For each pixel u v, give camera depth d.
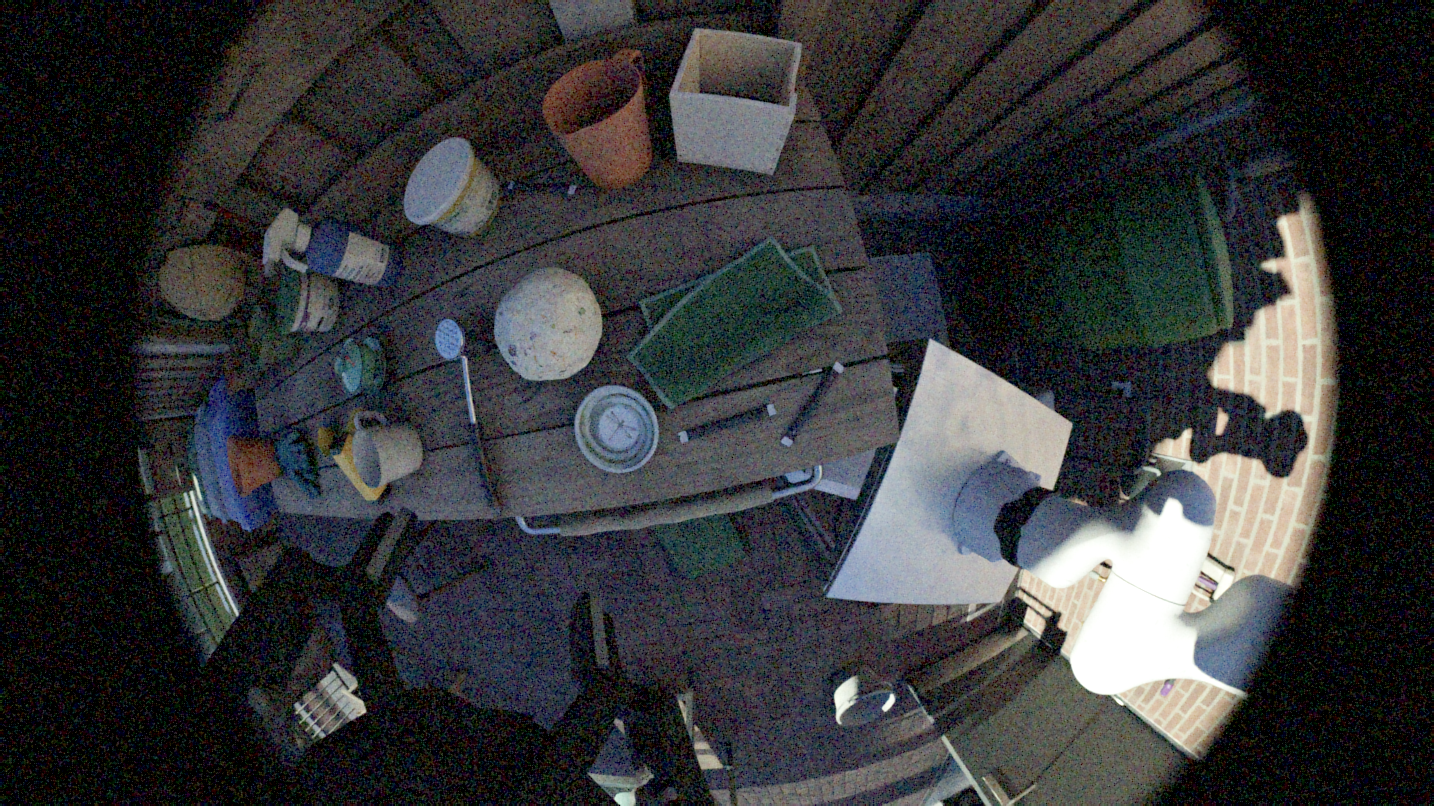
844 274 0.398
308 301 0.256
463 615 1.129
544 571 1.161
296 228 0.145
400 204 0.346
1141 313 0.427
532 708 1.163
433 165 0.258
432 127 0.258
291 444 0.295
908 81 0.429
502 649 1.148
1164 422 0.542
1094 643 0.132
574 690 1.179
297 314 0.237
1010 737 0.579
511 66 0.243
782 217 0.391
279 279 0.258
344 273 0.243
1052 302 0.743
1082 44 0.187
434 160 0.257
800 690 1.260
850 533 0.463
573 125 0.301
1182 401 0.458
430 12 0.125
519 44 0.235
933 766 1.439
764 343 0.371
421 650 1.098
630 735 0.074
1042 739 0.464
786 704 1.262
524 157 0.364
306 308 0.255
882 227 1.219
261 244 0.187
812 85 0.458
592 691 0.072
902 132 0.642
